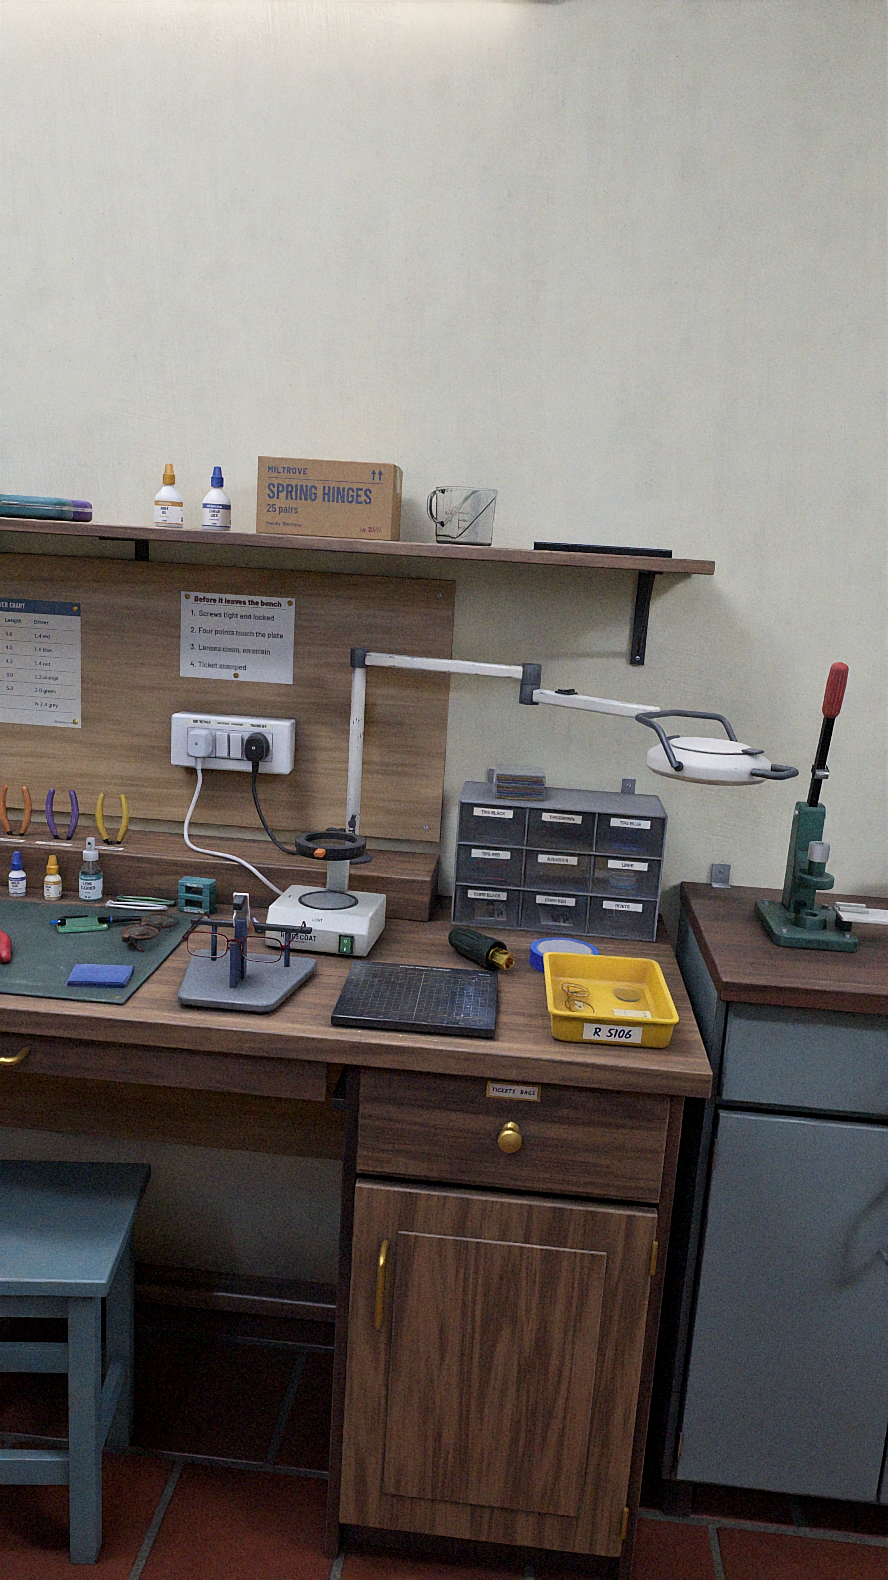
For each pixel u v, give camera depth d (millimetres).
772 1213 1523
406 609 1819
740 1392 1581
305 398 1780
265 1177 2062
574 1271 1414
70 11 1697
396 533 1727
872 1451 1582
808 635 1786
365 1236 1433
